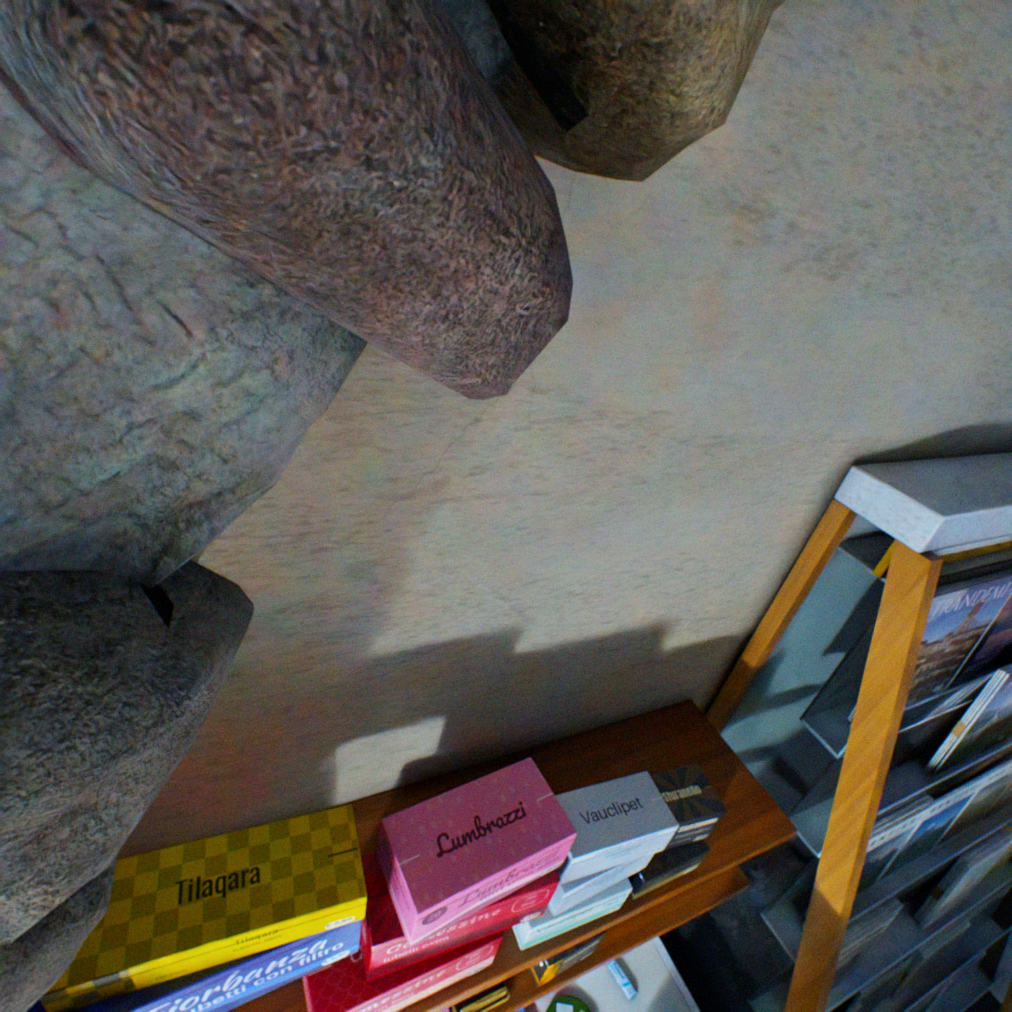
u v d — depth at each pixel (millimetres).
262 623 608
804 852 2230
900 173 618
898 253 686
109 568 115
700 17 72
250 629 606
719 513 839
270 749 727
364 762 826
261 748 719
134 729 98
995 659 1236
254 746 711
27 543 99
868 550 972
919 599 821
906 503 824
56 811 94
